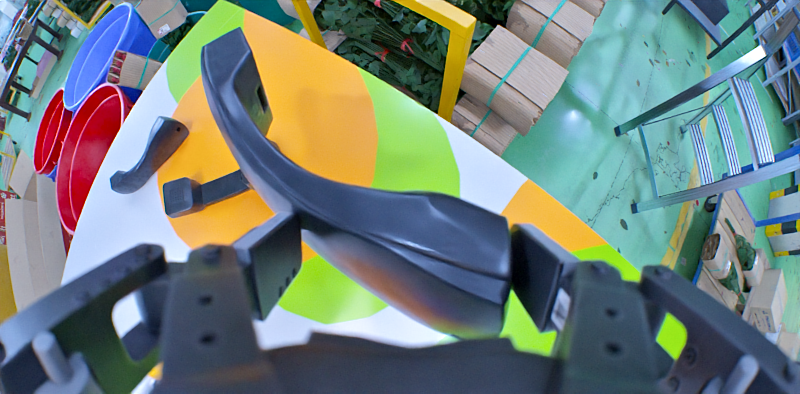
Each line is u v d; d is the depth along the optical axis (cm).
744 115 47.8
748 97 46.9
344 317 38.4
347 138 42.8
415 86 87.0
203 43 49.5
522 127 59.8
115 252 42.9
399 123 42.6
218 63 12.7
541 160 123.7
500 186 40.0
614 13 136.5
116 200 44.9
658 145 119.8
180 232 42.4
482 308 7.7
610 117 124.6
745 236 84.6
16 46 115.7
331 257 10.6
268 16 135.0
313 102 44.3
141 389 37.4
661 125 121.5
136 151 46.4
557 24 56.0
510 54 55.6
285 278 8.9
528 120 56.4
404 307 9.9
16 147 182.3
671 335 32.6
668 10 128.2
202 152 44.6
